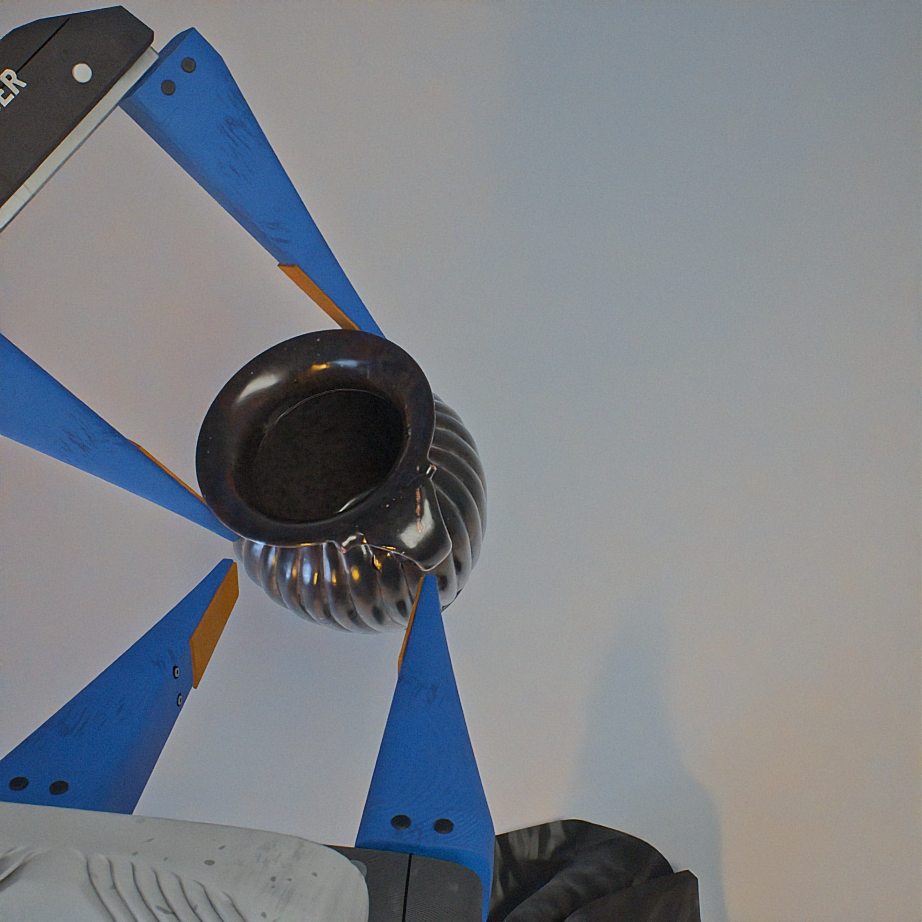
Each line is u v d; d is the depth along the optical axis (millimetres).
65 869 192
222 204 425
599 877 562
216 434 436
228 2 681
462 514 438
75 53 377
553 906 542
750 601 618
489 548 623
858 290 649
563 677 611
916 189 660
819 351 643
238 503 420
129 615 616
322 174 662
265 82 672
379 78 673
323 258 432
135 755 319
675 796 600
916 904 590
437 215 657
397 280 650
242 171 412
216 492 423
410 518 400
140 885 190
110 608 617
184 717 607
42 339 644
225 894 189
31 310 647
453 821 292
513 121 668
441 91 671
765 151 664
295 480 498
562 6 681
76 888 190
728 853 595
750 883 592
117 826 200
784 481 630
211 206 658
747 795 600
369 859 274
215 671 611
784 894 591
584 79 673
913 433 635
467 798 299
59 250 653
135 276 651
